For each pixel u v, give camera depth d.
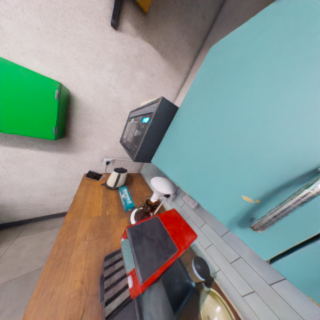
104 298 0.256
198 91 0.283
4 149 0.565
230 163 0.175
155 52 0.655
